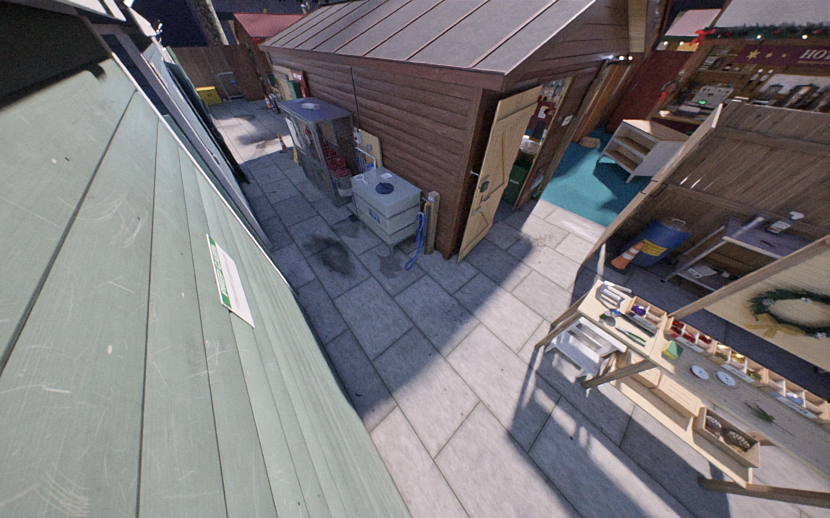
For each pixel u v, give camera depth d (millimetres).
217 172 2296
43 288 220
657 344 1412
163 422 248
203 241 686
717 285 2442
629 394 1645
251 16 8207
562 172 4880
